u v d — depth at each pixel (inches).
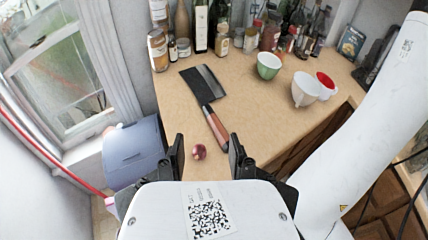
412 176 12.78
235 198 3.12
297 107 16.83
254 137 15.03
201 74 19.60
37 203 16.11
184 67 20.57
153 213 2.62
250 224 2.53
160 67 18.86
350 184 6.50
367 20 26.58
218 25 19.76
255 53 24.52
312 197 8.39
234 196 3.17
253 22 22.60
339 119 26.60
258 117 16.53
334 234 8.05
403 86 3.84
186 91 17.86
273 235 2.34
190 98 17.27
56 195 23.14
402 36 3.73
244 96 18.19
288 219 2.67
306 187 8.97
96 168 34.35
